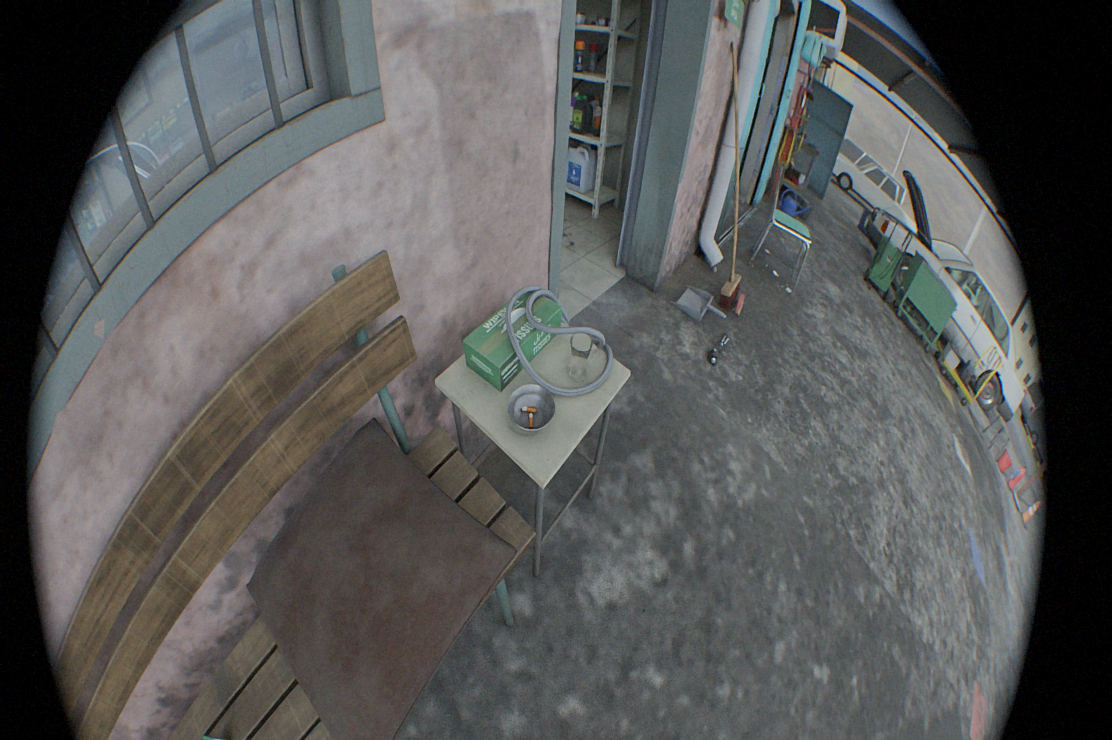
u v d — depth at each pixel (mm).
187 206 213
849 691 807
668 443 1303
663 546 1105
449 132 489
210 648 517
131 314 197
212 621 510
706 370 1521
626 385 1437
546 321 740
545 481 627
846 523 1145
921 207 2117
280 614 424
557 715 861
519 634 967
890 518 1153
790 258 2412
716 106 1194
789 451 1319
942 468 1349
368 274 463
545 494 1185
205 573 386
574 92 1836
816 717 790
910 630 866
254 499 441
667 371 1495
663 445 1298
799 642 925
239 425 378
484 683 896
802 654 903
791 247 2563
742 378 1518
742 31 930
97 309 139
